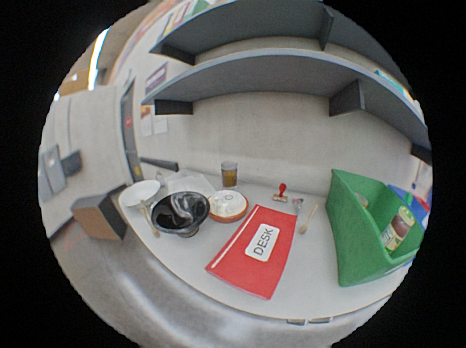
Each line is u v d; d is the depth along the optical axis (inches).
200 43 10.31
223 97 17.85
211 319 13.51
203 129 22.48
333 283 4.04
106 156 58.82
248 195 18.32
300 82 8.68
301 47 7.61
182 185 21.02
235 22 5.18
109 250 24.05
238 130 19.54
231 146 21.43
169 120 25.72
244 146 20.33
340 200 9.29
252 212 12.96
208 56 14.33
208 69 7.50
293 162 17.64
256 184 21.71
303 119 14.15
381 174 9.04
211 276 6.78
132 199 14.34
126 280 16.20
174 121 25.08
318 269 6.06
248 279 5.85
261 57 5.39
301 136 15.40
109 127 54.15
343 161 13.27
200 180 23.20
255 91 14.91
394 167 6.32
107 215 28.50
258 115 16.97
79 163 26.93
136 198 15.03
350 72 2.77
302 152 16.31
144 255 31.47
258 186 21.00
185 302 18.09
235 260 7.46
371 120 7.55
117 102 45.21
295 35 6.02
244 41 10.48
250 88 13.63
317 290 4.16
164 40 6.29
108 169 63.01
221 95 17.47
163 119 26.36
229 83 11.76
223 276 6.10
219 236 10.99
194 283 5.93
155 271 26.42
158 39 5.73
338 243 7.15
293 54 4.10
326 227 10.55
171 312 12.53
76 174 27.59
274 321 11.74
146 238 9.17
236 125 19.29
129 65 24.54
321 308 2.33
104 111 42.37
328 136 13.25
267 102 15.39
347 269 3.74
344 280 3.23
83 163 34.70
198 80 9.88
